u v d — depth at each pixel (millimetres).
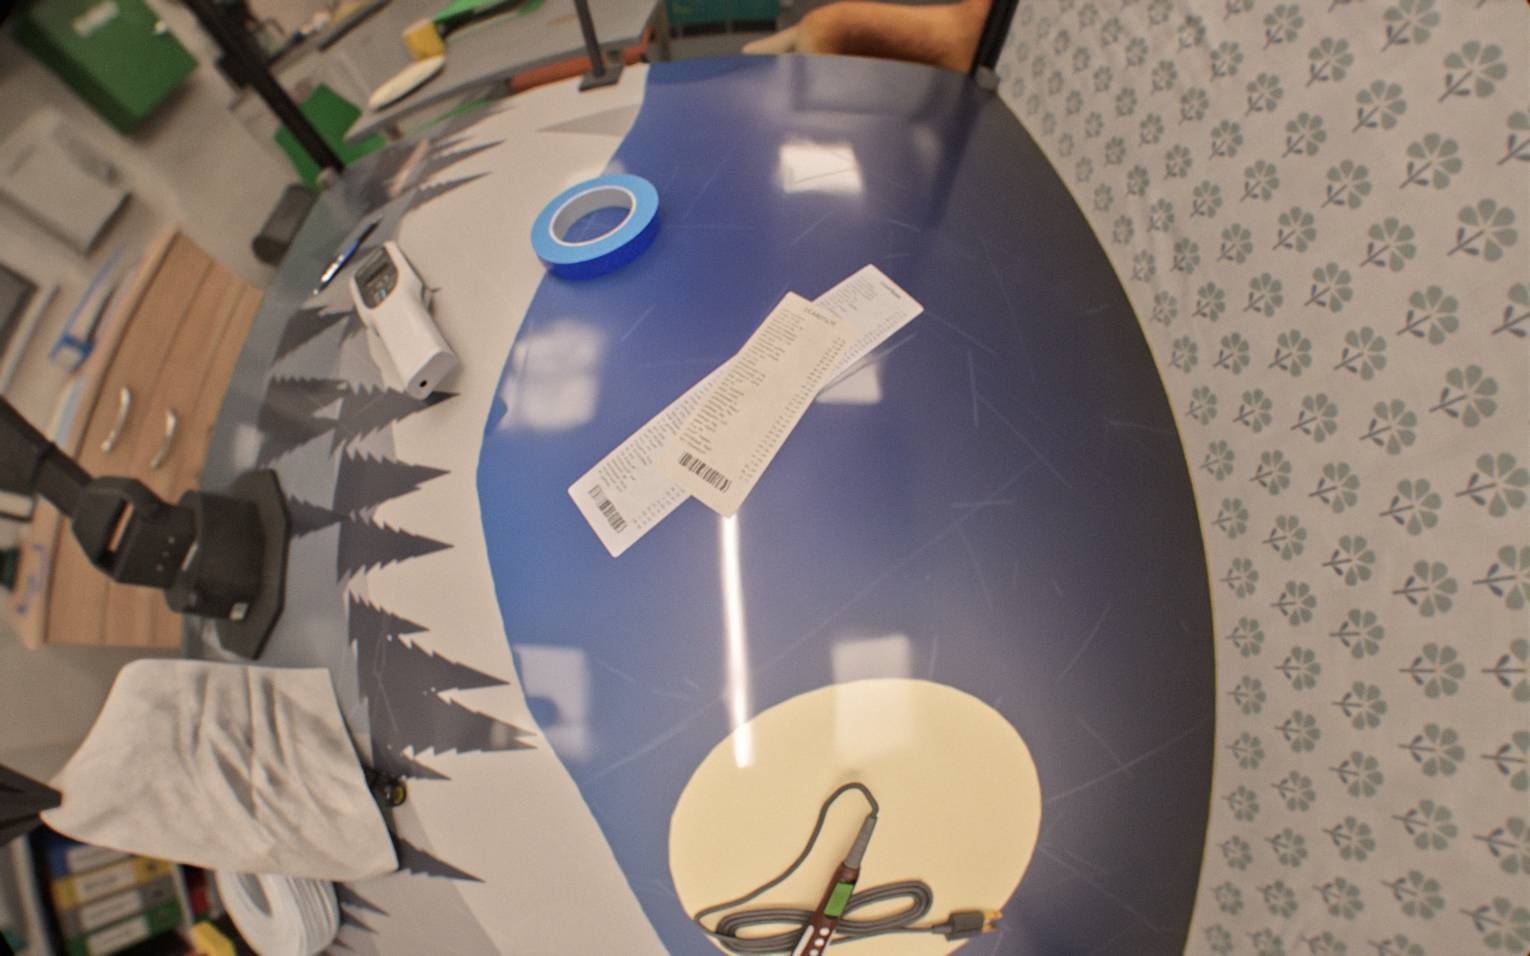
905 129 401
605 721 242
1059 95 337
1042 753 233
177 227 335
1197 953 141
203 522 186
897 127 401
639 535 274
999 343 316
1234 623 228
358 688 234
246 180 730
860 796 230
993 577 268
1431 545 73
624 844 217
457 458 288
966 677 250
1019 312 326
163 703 85
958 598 264
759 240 341
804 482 284
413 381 249
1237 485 234
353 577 259
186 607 165
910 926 197
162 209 430
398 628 251
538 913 194
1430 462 74
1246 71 121
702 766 235
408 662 244
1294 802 127
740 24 1741
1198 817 201
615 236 315
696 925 193
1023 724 240
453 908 186
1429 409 73
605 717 242
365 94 849
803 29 1045
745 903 206
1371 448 114
